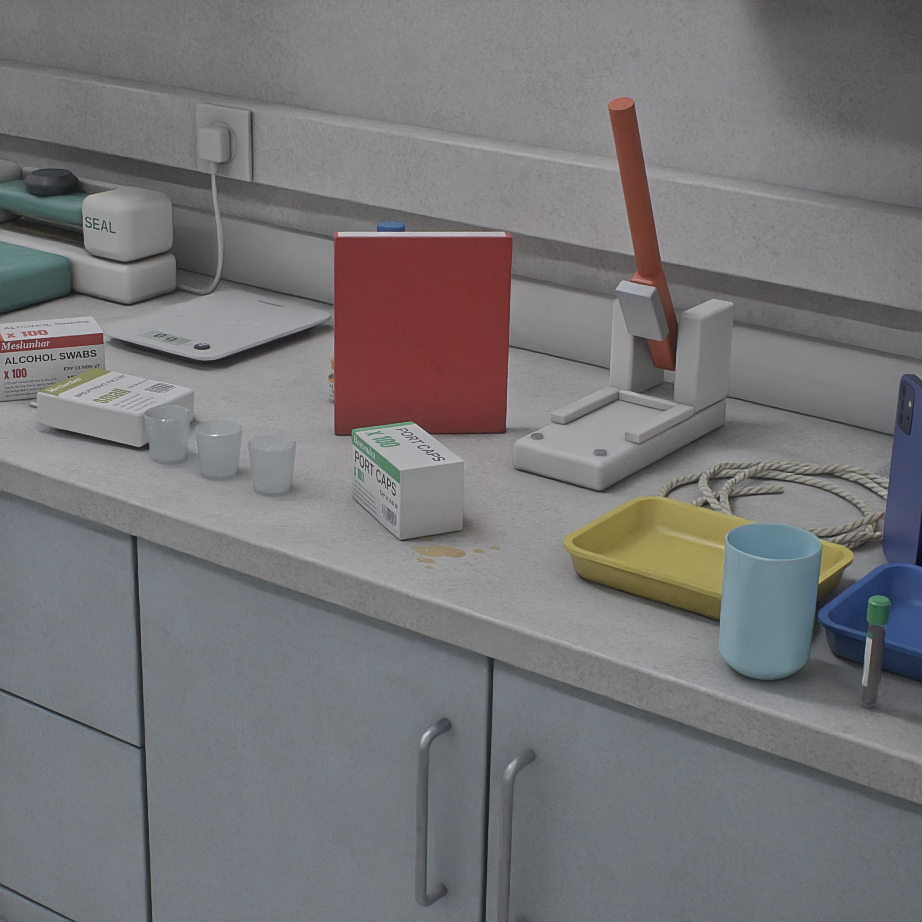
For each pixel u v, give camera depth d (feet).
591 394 6.220
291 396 6.535
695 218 6.397
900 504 5.218
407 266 6.002
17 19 8.280
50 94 8.051
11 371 6.388
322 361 6.907
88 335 6.443
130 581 5.822
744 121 6.374
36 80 8.077
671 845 4.866
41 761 6.343
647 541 5.400
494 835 5.220
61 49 8.172
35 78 8.077
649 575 4.982
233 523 5.476
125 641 5.915
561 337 6.975
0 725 6.422
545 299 6.970
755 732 4.535
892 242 6.006
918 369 6.181
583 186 6.622
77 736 6.191
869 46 6.045
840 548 5.160
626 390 6.274
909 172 6.083
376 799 5.453
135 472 5.833
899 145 6.078
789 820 4.629
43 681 6.216
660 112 6.551
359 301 6.026
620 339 6.232
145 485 5.735
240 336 6.968
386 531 5.448
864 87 6.093
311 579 5.268
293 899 5.787
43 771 6.352
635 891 4.979
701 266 6.434
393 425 5.646
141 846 6.153
